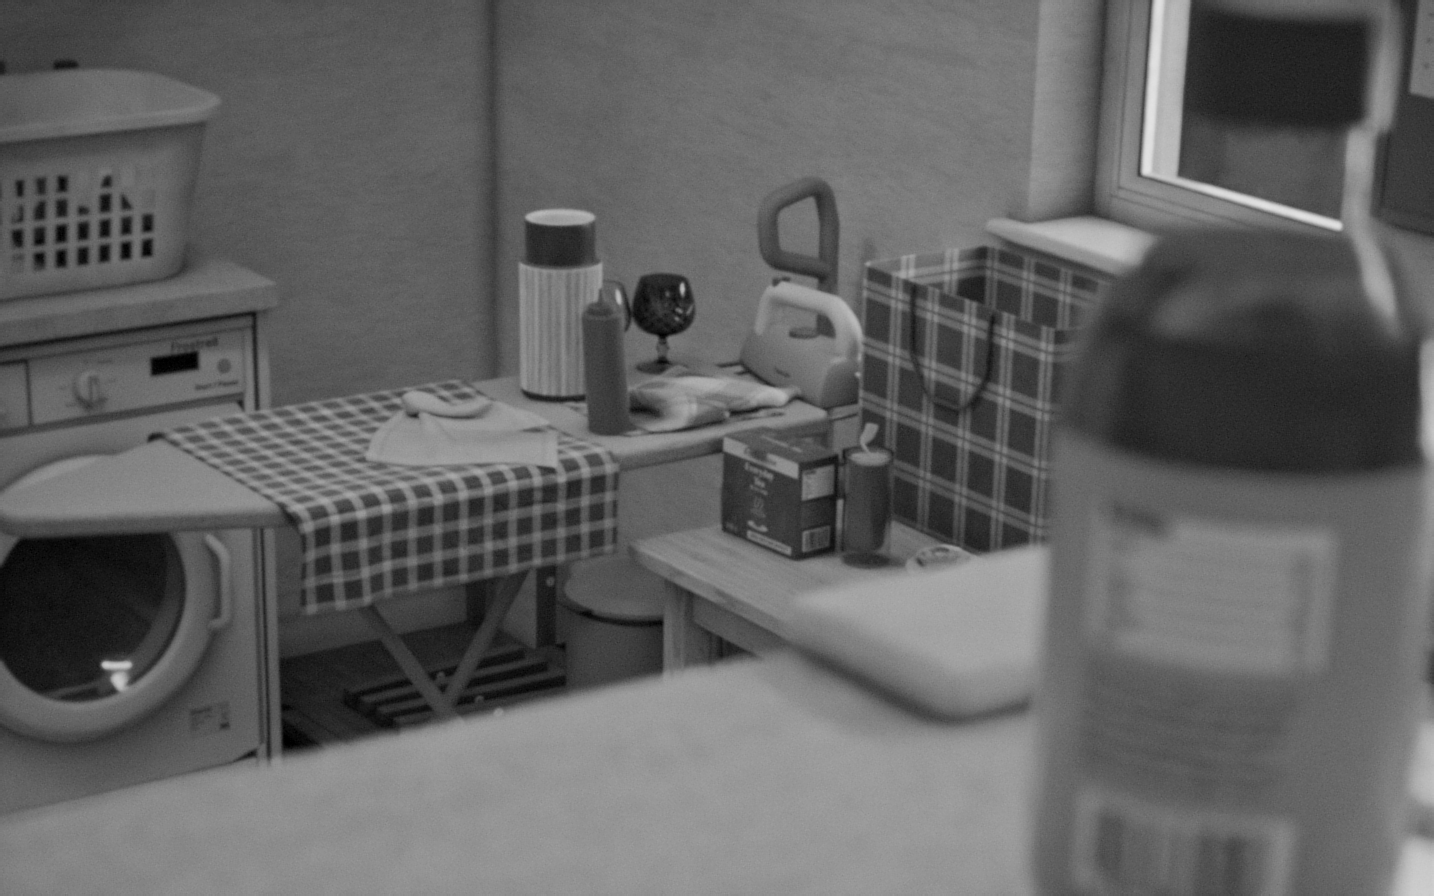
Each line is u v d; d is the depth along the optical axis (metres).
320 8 5.347
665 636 4.171
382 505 3.882
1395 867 0.529
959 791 0.621
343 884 0.569
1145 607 0.501
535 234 4.223
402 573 3.933
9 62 5.054
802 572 4.043
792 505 4.060
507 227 5.651
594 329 4.098
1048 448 3.964
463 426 4.164
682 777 0.622
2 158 4.509
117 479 3.921
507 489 3.981
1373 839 0.519
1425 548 0.506
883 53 4.689
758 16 4.921
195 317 4.700
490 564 4.005
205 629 4.878
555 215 4.288
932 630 0.671
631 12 5.200
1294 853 0.511
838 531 4.200
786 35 4.872
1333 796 0.510
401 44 5.460
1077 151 4.515
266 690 5.042
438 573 3.964
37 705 4.750
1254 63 0.482
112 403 4.702
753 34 4.940
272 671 5.025
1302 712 0.502
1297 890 0.514
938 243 4.674
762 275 5.050
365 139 5.478
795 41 4.857
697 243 5.179
